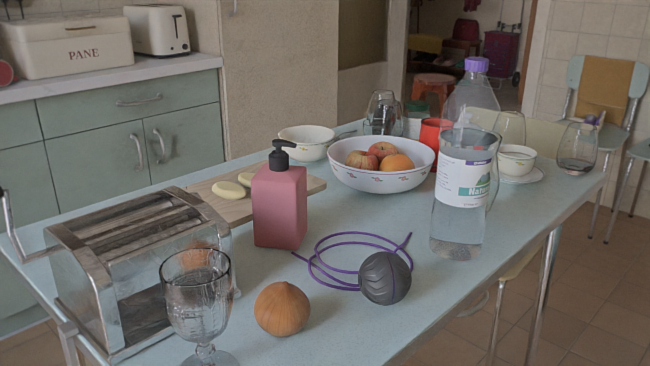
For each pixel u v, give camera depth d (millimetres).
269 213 849
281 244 868
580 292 2081
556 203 1045
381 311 721
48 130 1664
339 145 1165
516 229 943
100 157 1820
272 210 845
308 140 1315
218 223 697
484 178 786
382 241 902
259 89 2223
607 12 2541
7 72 1561
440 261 842
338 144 1163
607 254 2353
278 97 2316
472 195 790
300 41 2317
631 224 2624
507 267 857
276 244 870
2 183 1607
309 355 640
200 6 2050
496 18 5517
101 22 1750
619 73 2499
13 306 1739
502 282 1398
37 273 804
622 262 2290
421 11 6122
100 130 1792
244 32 2082
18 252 620
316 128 1305
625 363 1709
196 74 2009
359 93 3218
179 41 2014
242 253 863
